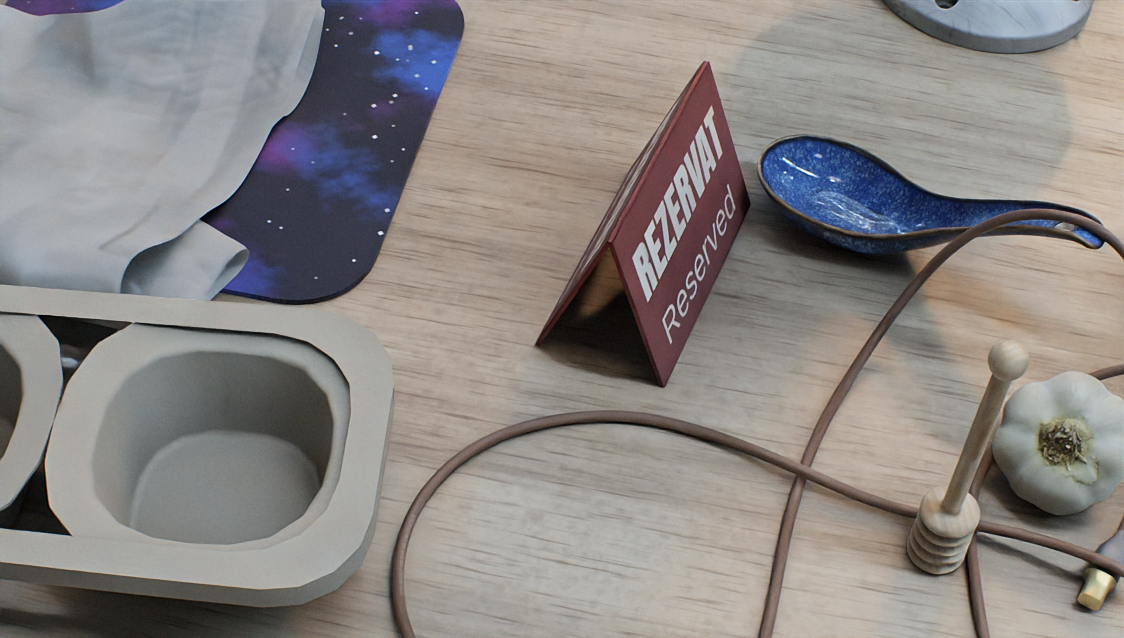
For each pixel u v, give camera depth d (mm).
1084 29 782
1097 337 663
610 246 596
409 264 674
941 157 723
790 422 632
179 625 568
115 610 570
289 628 569
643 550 594
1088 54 771
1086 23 785
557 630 573
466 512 602
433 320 656
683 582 587
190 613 571
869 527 603
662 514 604
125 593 575
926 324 664
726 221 679
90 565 528
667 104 737
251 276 663
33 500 597
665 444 623
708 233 665
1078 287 679
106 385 577
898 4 777
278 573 529
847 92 746
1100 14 790
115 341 586
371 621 572
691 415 632
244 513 594
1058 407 595
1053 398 597
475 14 770
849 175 701
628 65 752
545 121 727
